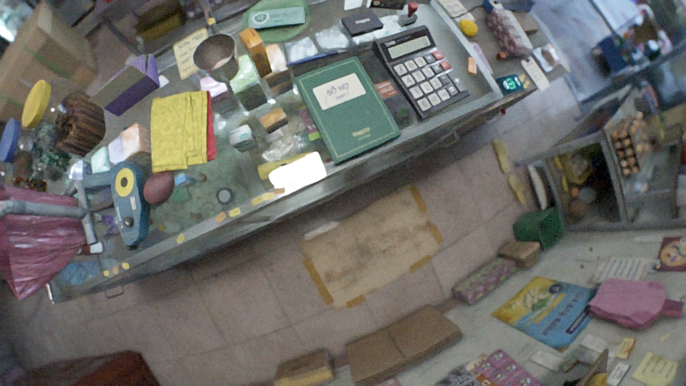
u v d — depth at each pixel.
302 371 1.072
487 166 1.461
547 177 1.334
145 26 1.267
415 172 1.432
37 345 0.984
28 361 0.882
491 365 0.651
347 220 1.372
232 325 1.254
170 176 0.427
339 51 0.510
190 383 1.159
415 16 0.511
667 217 0.426
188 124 0.450
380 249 1.355
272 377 1.210
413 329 1.125
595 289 0.587
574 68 1.697
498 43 0.742
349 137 0.474
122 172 0.418
